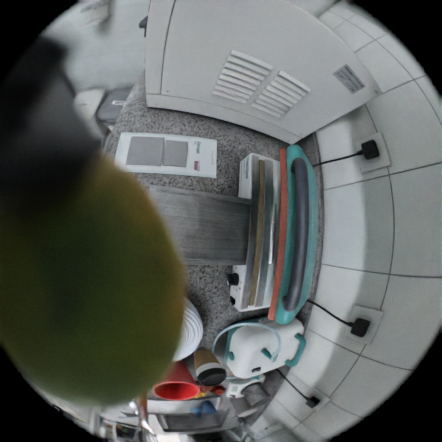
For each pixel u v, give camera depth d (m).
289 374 0.296
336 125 0.307
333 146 0.328
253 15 0.080
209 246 0.263
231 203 0.281
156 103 0.290
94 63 0.448
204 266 0.328
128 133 0.295
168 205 0.248
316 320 0.306
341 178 0.310
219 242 0.269
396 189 0.163
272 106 0.278
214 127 0.360
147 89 0.241
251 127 0.371
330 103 0.216
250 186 0.303
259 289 0.287
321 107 0.238
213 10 0.077
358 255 0.246
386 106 0.139
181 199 0.255
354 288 0.234
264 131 0.380
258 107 0.287
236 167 0.369
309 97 0.223
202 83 0.236
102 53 0.397
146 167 0.305
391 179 0.174
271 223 0.305
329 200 0.347
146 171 0.304
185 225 0.254
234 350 0.270
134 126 0.300
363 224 0.245
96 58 0.415
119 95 0.712
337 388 0.121
